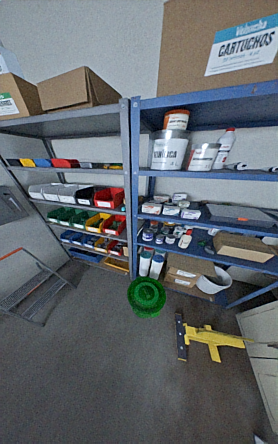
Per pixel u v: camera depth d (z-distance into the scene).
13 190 0.956
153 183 0.974
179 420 0.670
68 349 0.919
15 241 1.059
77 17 0.577
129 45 0.581
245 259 0.767
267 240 1.005
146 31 0.541
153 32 0.537
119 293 1.311
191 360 0.873
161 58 0.367
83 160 1.069
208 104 0.416
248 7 0.276
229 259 0.766
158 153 0.540
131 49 0.587
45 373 0.815
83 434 0.634
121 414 0.685
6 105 0.601
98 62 0.651
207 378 0.801
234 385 0.776
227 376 0.809
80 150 1.017
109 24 0.560
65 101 0.512
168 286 1.288
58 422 0.663
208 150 0.458
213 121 0.590
